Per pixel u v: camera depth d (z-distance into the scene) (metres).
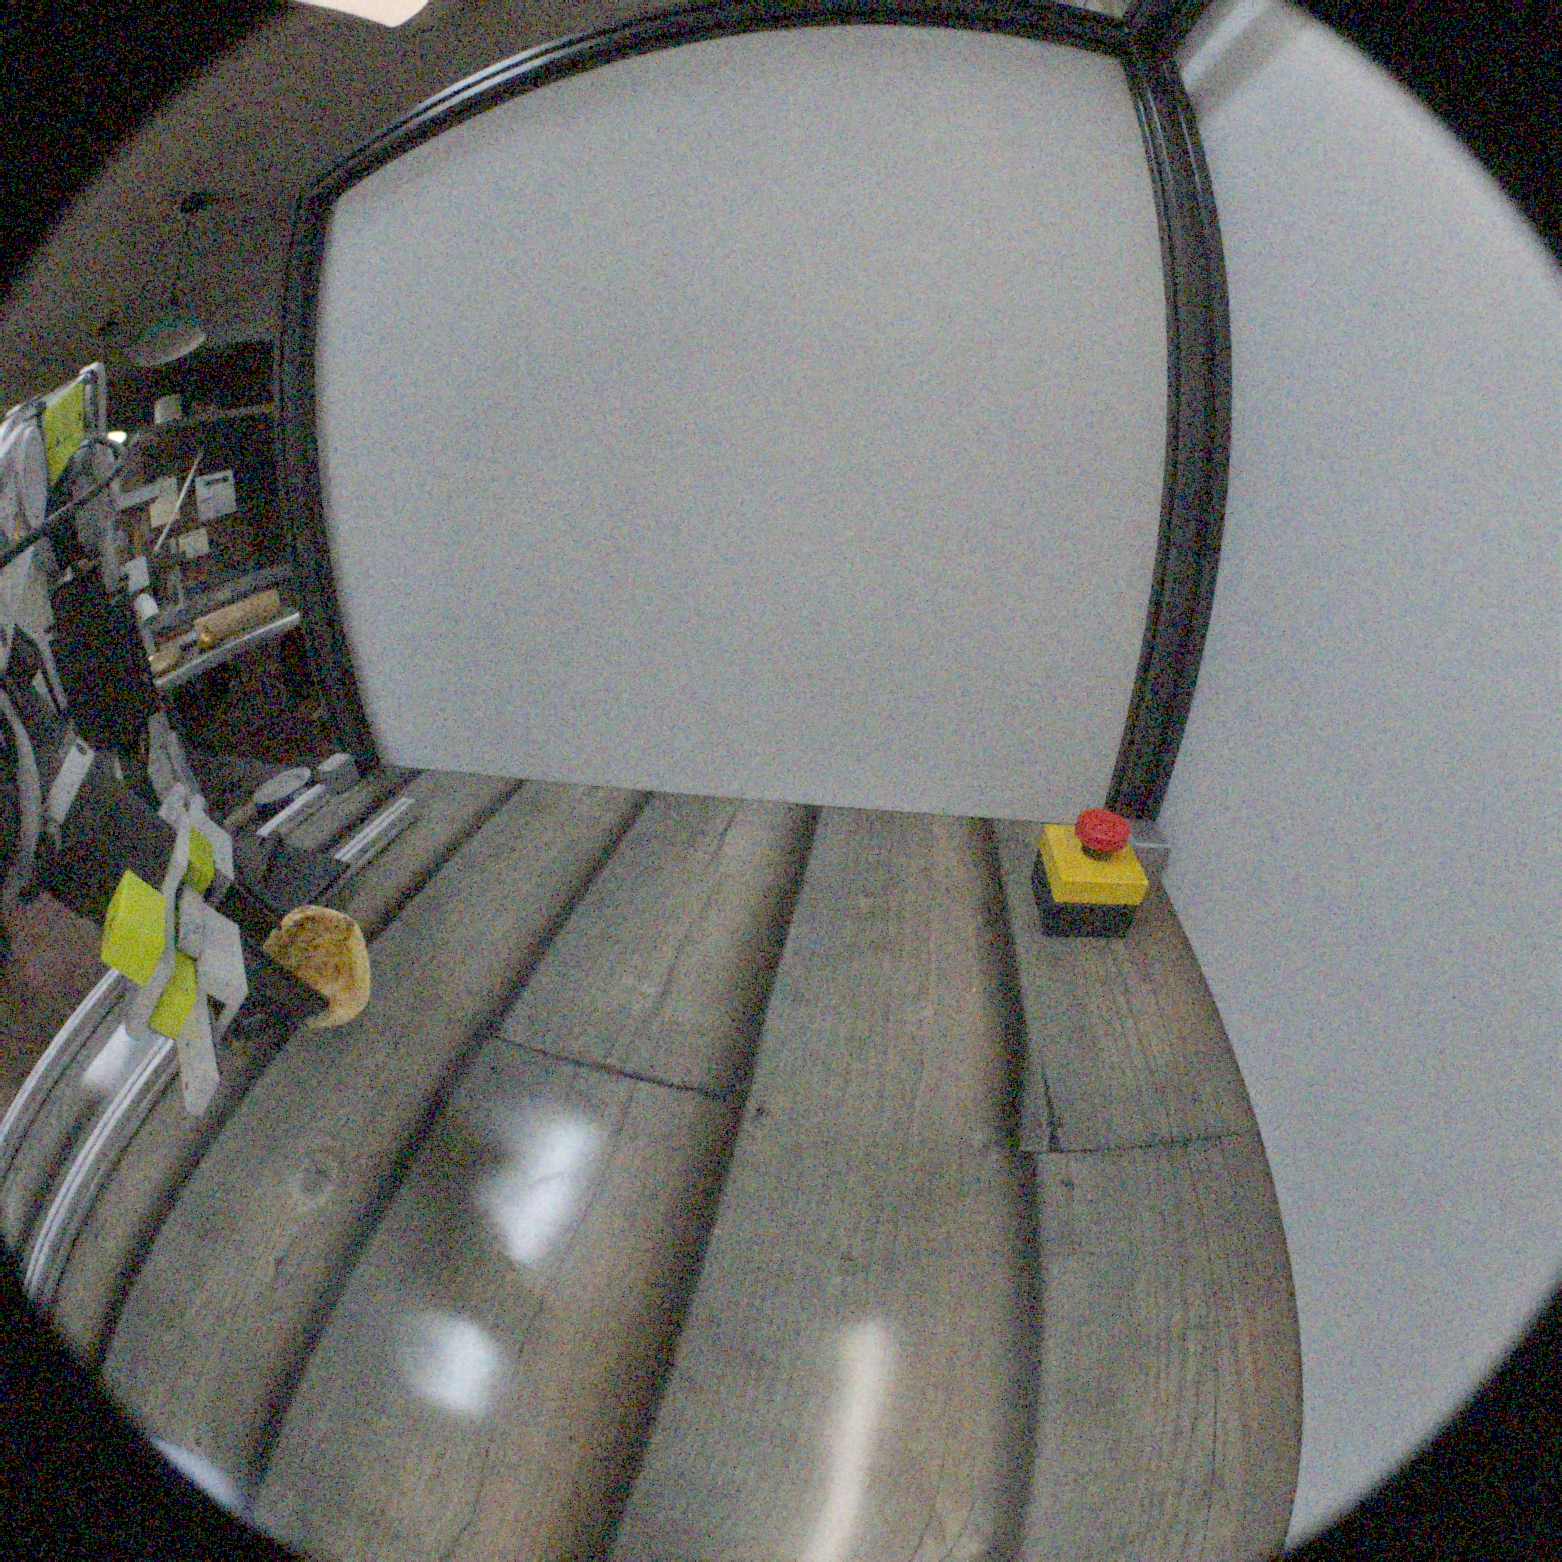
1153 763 0.430
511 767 0.593
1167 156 0.174
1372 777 0.183
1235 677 0.324
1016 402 0.347
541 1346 0.150
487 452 0.426
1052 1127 0.253
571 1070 0.293
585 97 0.229
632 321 0.357
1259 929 0.273
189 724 2.002
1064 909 0.369
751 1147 0.257
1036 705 0.460
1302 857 0.239
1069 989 0.338
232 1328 0.084
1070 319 0.303
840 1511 0.086
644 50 0.192
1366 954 0.172
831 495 0.409
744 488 0.417
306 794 0.530
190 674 0.886
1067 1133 0.248
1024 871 0.450
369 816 0.528
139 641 0.204
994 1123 0.261
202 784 1.598
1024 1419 0.116
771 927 0.404
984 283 0.303
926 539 0.413
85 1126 0.122
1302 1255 0.133
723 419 0.391
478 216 0.302
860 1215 0.221
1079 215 0.252
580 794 0.568
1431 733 0.140
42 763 0.070
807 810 0.538
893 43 0.179
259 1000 0.146
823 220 0.296
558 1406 0.124
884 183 0.270
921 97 0.214
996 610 0.429
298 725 2.799
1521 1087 0.051
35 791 0.058
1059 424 0.348
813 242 0.307
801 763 0.527
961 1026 0.321
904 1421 0.126
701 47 0.195
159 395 1.431
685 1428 0.124
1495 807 0.099
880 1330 0.168
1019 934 0.388
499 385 0.393
